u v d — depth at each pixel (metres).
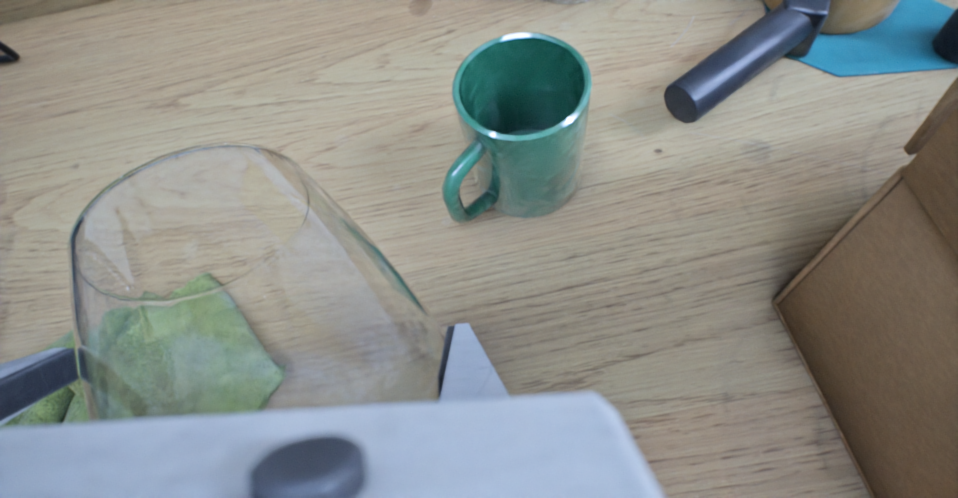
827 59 0.431
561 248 0.386
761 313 0.352
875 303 0.257
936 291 0.220
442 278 0.386
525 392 0.346
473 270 0.386
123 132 0.477
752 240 0.374
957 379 0.221
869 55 0.428
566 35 0.473
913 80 0.417
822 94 0.420
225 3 0.537
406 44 0.488
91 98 0.500
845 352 0.290
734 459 0.318
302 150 0.448
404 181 0.425
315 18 0.515
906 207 0.223
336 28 0.506
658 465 0.320
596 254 0.382
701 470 0.317
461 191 0.415
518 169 0.340
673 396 0.336
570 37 0.471
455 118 0.446
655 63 0.449
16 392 0.116
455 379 0.092
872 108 0.410
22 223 0.446
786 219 0.378
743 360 0.341
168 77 0.501
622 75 0.447
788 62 0.436
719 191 0.393
